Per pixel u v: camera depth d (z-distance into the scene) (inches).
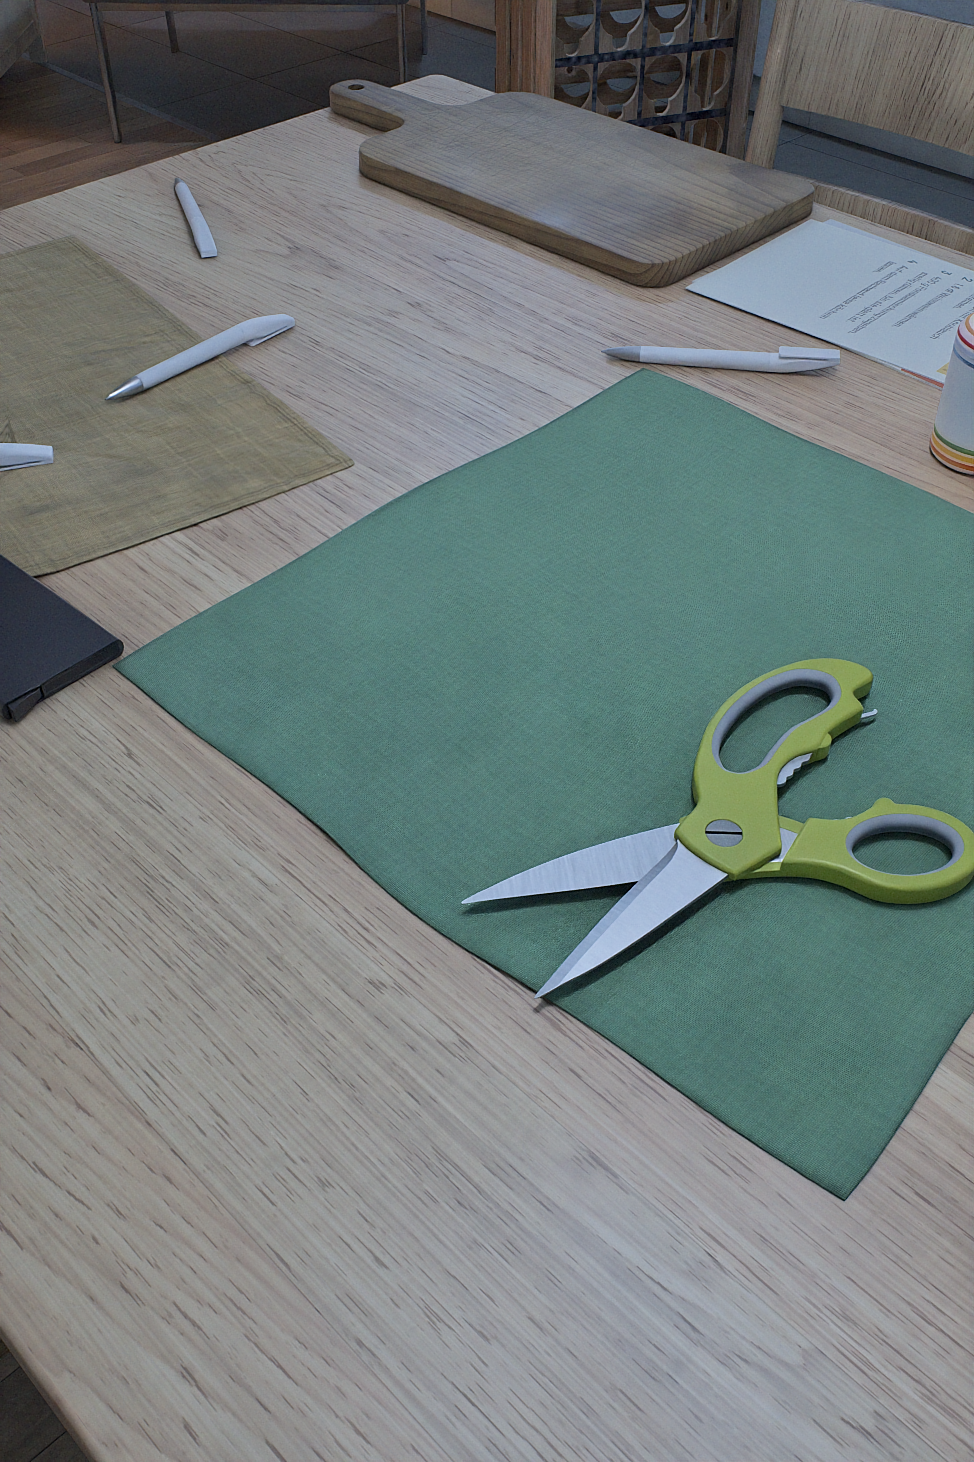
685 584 26.12
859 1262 16.34
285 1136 17.58
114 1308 15.95
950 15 108.70
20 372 32.17
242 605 25.66
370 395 31.45
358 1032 18.74
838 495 28.33
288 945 19.84
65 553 26.85
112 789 22.17
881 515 27.79
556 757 22.66
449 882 20.66
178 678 24.13
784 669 23.58
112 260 36.78
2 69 128.39
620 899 20.08
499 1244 16.51
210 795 22.07
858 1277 16.20
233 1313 15.91
